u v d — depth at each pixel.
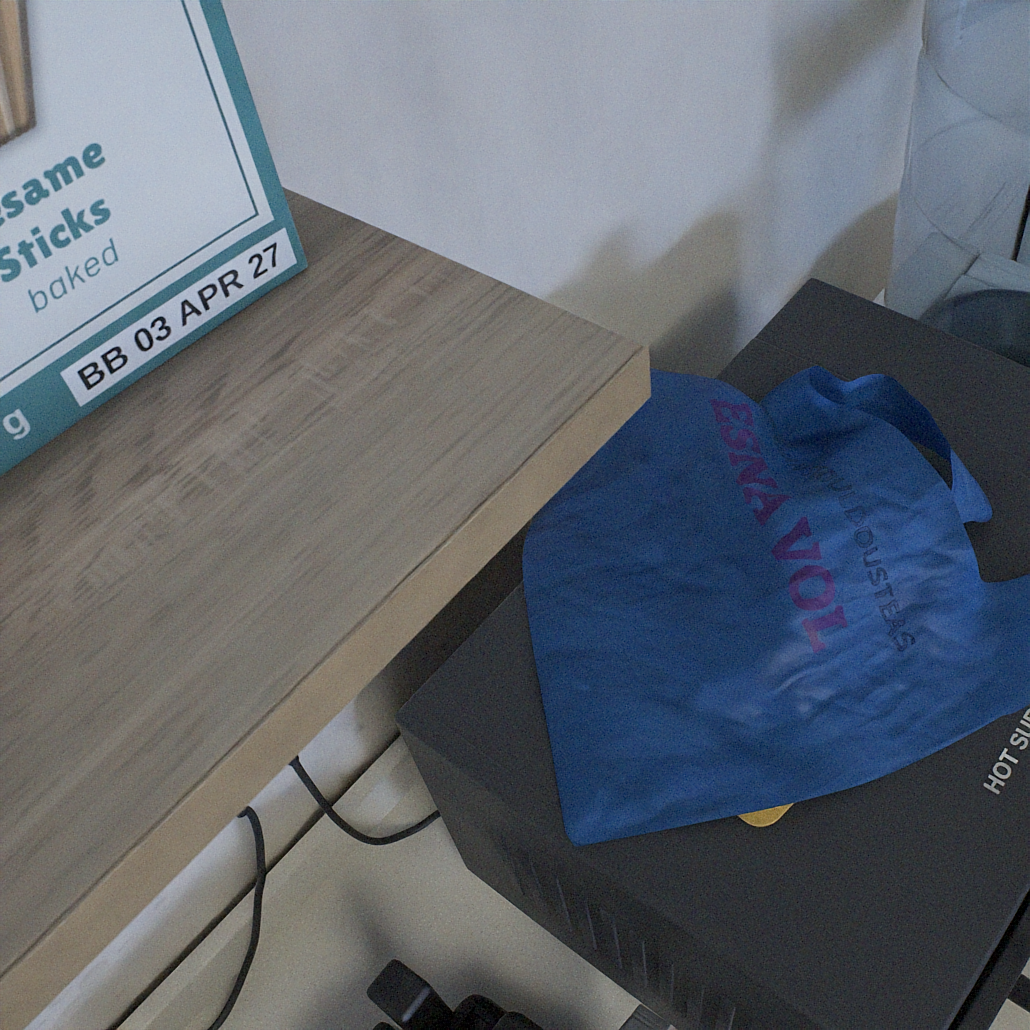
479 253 0.639
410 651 0.793
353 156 0.523
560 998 0.719
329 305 0.349
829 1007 0.453
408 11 0.504
